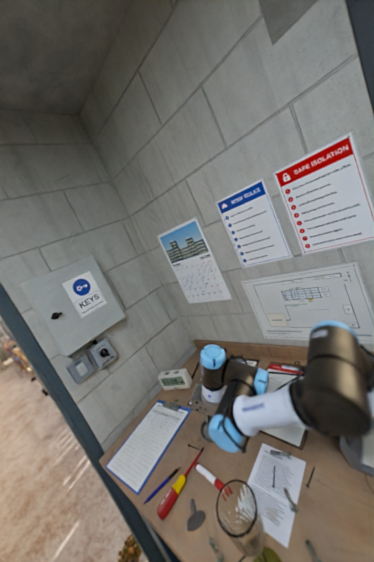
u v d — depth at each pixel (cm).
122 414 108.9
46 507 192.8
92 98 111.5
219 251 101.5
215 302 116.4
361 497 51.9
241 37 65.4
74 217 111.0
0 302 86.6
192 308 130.2
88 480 197.4
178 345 139.1
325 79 58.2
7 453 288.6
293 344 97.0
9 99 96.3
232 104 73.6
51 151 109.5
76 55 90.6
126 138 108.3
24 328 89.9
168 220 113.4
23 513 198.0
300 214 74.0
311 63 58.6
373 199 61.4
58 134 113.4
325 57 56.7
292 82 62.2
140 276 130.1
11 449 292.5
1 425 366.5
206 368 54.3
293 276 84.3
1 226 91.0
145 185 113.3
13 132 100.3
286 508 55.3
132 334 120.1
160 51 81.3
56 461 235.9
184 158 93.0
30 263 95.1
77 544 156.5
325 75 57.9
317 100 60.6
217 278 108.4
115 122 108.5
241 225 89.1
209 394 57.2
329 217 69.3
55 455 244.8
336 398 28.3
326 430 32.2
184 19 72.6
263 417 37.1
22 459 264.2
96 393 102.9
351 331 38.9
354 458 54.8
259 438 72.7
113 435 104.5
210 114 79.2
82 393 99.1
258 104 69.1
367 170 60.0
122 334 116.4
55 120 113.8
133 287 125.7
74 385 97.7
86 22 81.1
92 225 116.4
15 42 77.6
